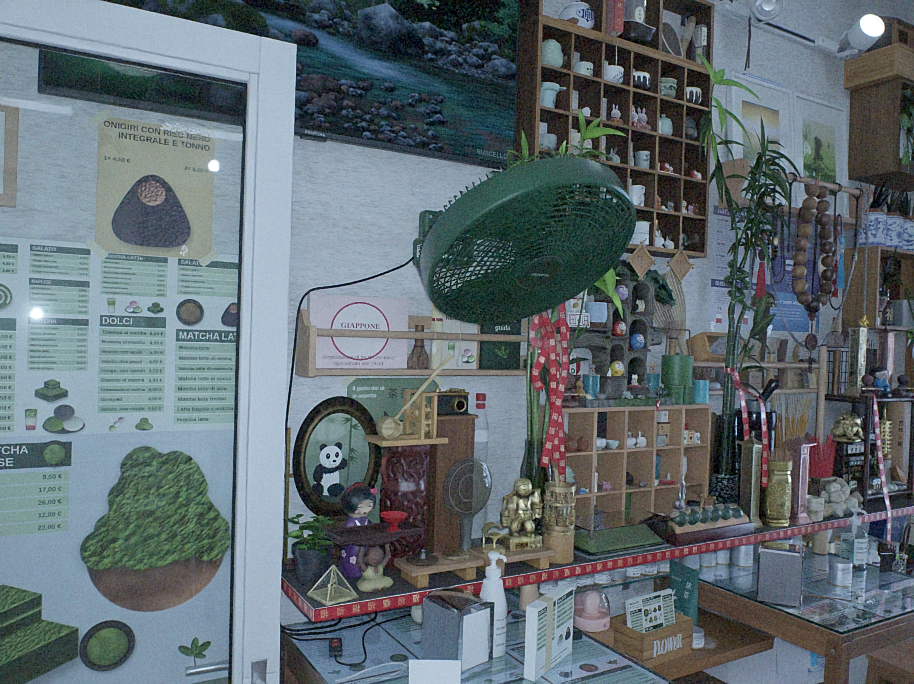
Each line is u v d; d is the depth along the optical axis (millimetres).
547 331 1790
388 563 1670
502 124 1888
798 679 2212
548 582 1937
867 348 2603
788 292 2595
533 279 1511
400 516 1590
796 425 2433
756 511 2165
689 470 2252
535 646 1443
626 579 2231
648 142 2140
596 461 2165
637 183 2177
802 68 2603
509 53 1892
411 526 1603
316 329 1617
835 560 2100
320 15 1634
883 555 2209
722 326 2424
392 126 1732
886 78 2609
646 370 2115
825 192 2441
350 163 1748
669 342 2219
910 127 2593
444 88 1799
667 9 2245
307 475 1686
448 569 1588
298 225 1688
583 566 1760
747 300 2483
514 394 2009
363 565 1526
